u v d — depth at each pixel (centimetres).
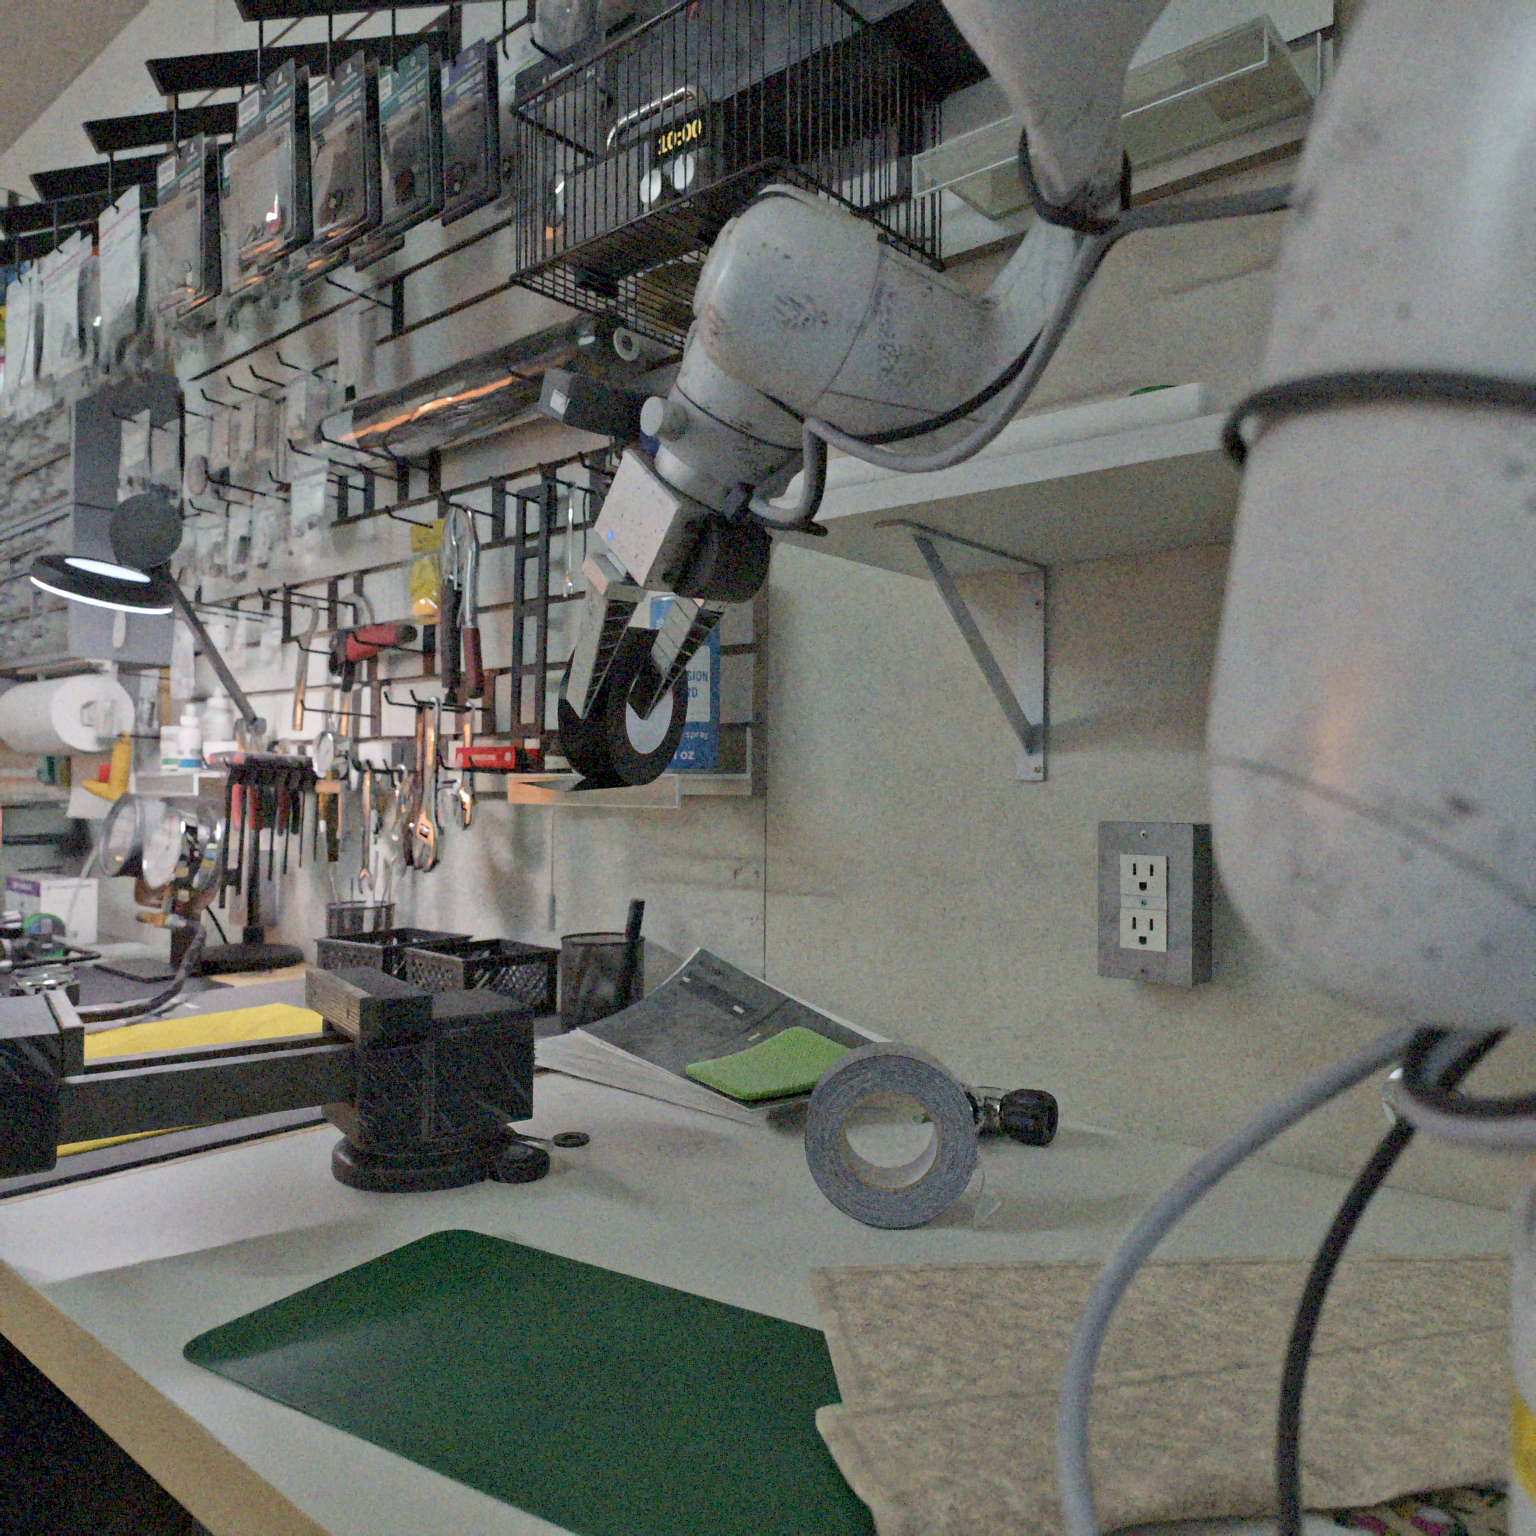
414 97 115.8
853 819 104.4
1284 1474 25.6
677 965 118.7
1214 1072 83.3
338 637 148.1
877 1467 42.4
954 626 97.9
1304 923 20.3
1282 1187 75.5
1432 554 17.5
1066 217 40.8
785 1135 85.8
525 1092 78.7
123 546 138.2
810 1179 76.3
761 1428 46.4
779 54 94.3
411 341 148.6
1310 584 19.8
